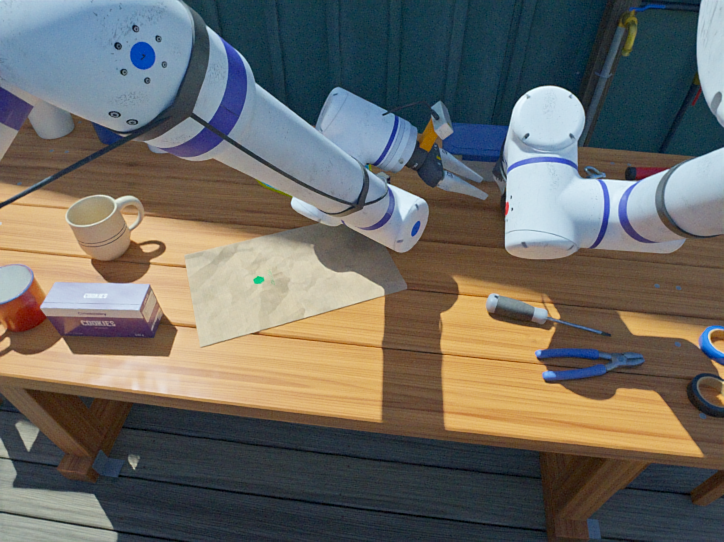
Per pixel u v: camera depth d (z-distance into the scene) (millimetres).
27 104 420
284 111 514
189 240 985
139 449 1468
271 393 758
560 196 675
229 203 1065
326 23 1982
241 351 809
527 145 693
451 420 732
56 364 785
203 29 379
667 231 571
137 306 773
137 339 821
